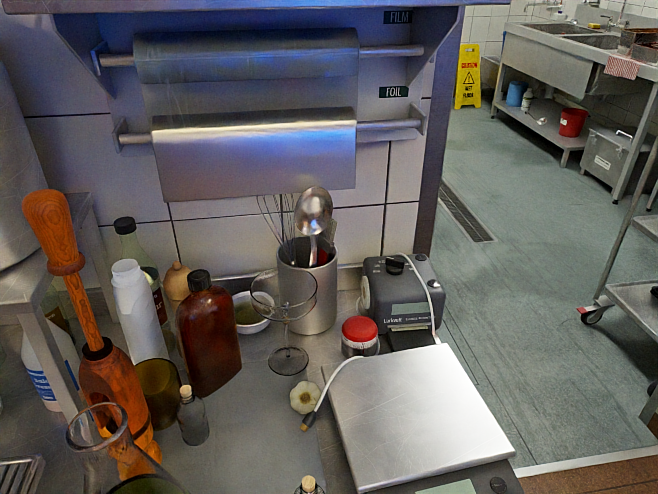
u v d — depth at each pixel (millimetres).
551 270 2571
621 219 3040
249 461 658
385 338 863
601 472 1596
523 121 4177
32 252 612
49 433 696
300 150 709
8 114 559
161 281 907
